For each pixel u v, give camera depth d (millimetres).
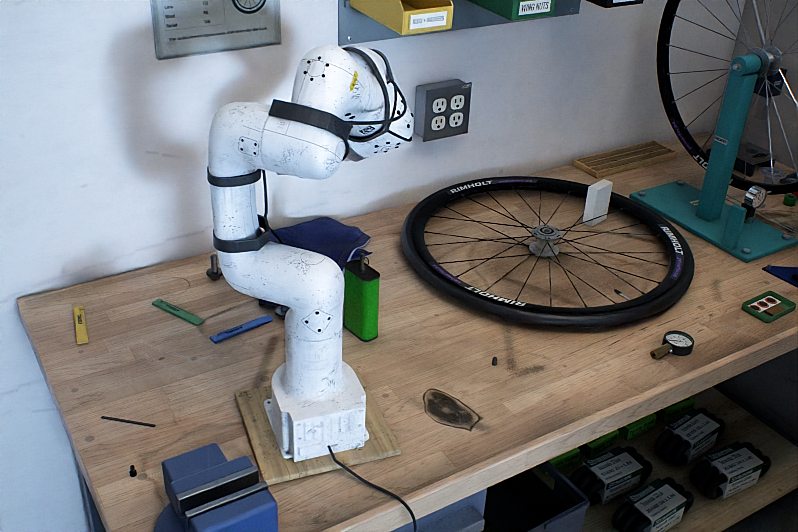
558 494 1933
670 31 1940
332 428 1190
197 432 1257
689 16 2148
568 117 2085
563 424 1305
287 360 1196
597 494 2062
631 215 1869
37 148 1441
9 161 1426
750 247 1790
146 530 1096
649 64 2151
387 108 1143
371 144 1244
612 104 2147
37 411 1677
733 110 1754
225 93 1577
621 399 1363
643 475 2123
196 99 1552
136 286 1587
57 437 1729
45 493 1777
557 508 1950
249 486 1049
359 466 1211
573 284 1593
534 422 1307
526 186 1960
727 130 1779
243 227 1126
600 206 1855
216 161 1058
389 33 1700
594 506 2063
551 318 1494
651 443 2263
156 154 1560
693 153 1948
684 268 1664
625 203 1892
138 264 1645
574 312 1507
